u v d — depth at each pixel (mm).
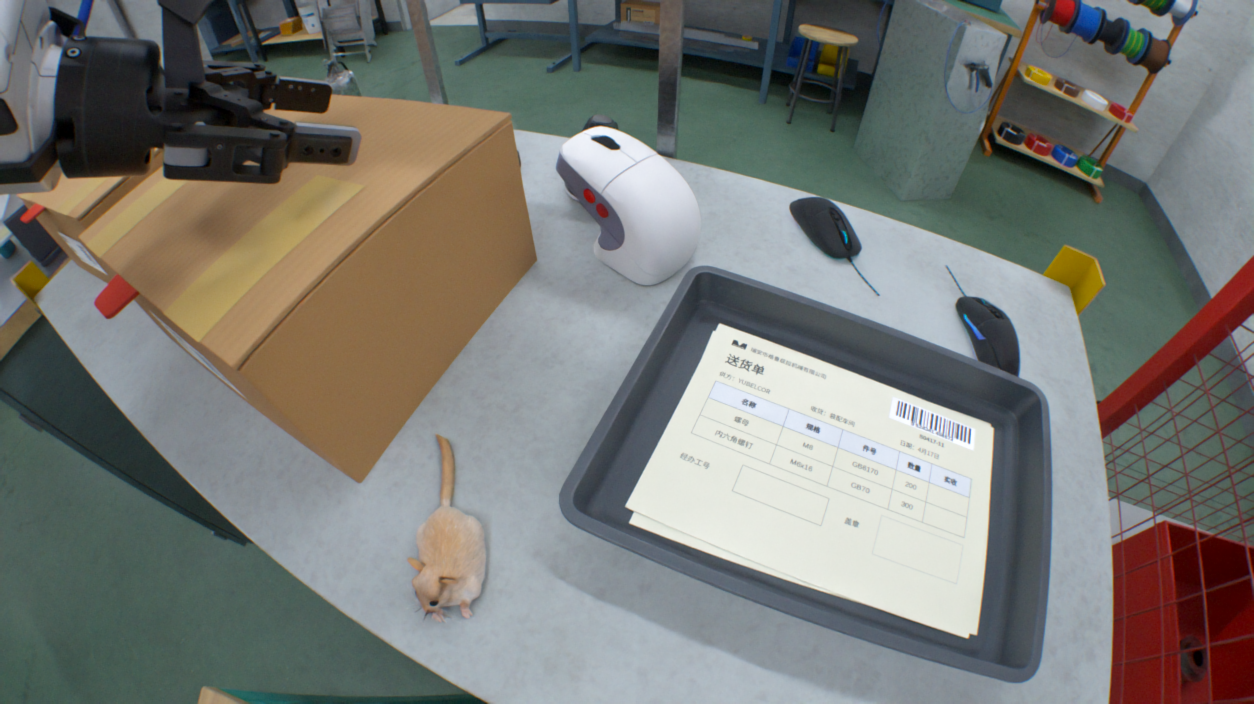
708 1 2755
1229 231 1479
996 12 1782
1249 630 333
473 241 308
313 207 236
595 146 338
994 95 2315
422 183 245
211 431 296
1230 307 281
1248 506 1044
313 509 266
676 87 428
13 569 910
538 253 400
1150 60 1523
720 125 2350
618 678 218
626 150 338
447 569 228
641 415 303
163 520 1103
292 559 246
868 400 308
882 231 423
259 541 251
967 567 238
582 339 346
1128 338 1536
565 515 236
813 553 250
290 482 276
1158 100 1845
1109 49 1645
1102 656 198
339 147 228
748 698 211
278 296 195
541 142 511
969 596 228
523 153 498
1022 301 374
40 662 764
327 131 221
